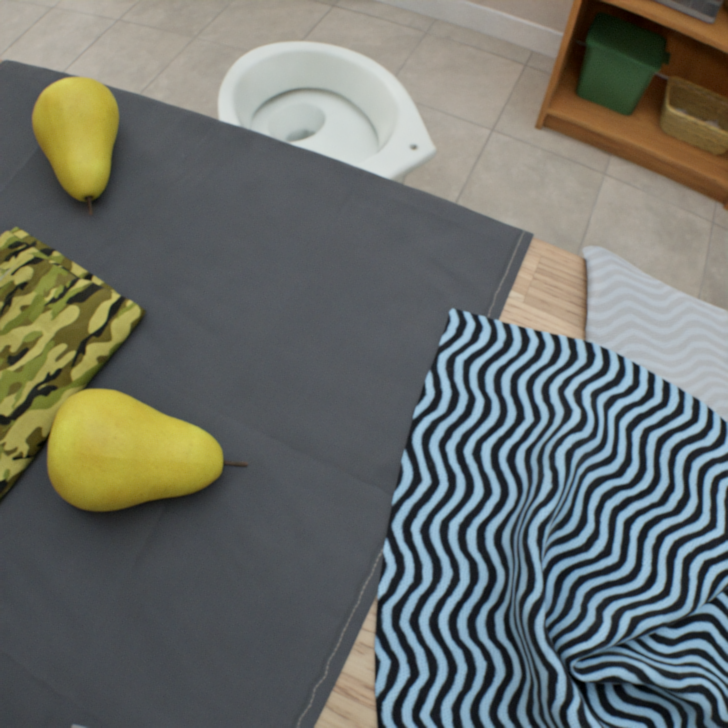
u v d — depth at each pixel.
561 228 1.556
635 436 0.363
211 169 0.456
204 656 0.316
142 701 0.304
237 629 0.323
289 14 1.922
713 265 1.520
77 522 0.345
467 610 0.328
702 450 0.345
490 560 0.339
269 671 0.314
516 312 0.408
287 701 0.307
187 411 0.376
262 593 0.332
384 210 0.439
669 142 1.587
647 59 1.449
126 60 1.831
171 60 1.824
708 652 0.298
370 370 0.389
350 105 1.339
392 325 0.402
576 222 1.565
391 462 0.364
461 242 0.428
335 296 0.411
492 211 1.574
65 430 0.300
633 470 0.354
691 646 0.300
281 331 0.399
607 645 0.287
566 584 0.329
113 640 0.318
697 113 1.622
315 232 0.432
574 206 1.588
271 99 1.348
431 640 0.321
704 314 0.406
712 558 0.307
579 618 0.301
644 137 1.590
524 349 0.395
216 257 0.423
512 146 1.673
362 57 1.262
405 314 0.405
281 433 0.371
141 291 0.411
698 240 1.553
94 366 0.376
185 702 0.305
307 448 0.367
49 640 0.315
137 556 0.338
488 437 0.370
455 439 0.369
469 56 1.836
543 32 1.784
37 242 0.427
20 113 0.488
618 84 1.538
